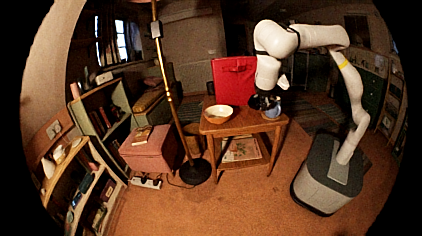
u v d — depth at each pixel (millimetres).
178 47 2171
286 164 812
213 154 632
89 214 291
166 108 1602
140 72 1651
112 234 289
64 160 248
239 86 637
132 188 725
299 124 1228
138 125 1136
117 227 366
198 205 633
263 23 197
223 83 624
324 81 1971
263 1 1973
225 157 777
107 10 571
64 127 380
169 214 564
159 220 513
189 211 593
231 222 505
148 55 1869
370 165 322
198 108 1975
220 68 585
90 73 703
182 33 2030
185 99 2478
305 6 1473
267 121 525
